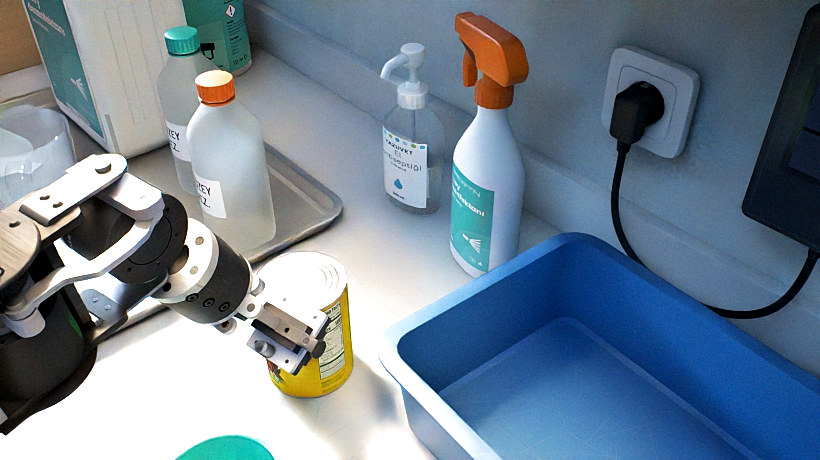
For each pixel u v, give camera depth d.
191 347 0.681
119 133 0.887
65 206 0.380
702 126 0.645
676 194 0.697
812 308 0.621
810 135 0.508
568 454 0.588
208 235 0.472
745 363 0.564
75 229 0.414
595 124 0.738
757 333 0.667
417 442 0.600
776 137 0.528
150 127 0.911
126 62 0.850
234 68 1.092
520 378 0.648
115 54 0.838
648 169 0.710
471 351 0.636
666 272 0.720
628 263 0.636
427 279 0.753
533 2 0.734
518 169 0.676
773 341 0.658
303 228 0.780
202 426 0.612
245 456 0.499
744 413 0.579
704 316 0.586
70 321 0.399
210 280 0.468
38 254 0.390
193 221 0.480
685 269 0.701
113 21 0.818
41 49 0.937
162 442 0.600
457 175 0.710
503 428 0.607
